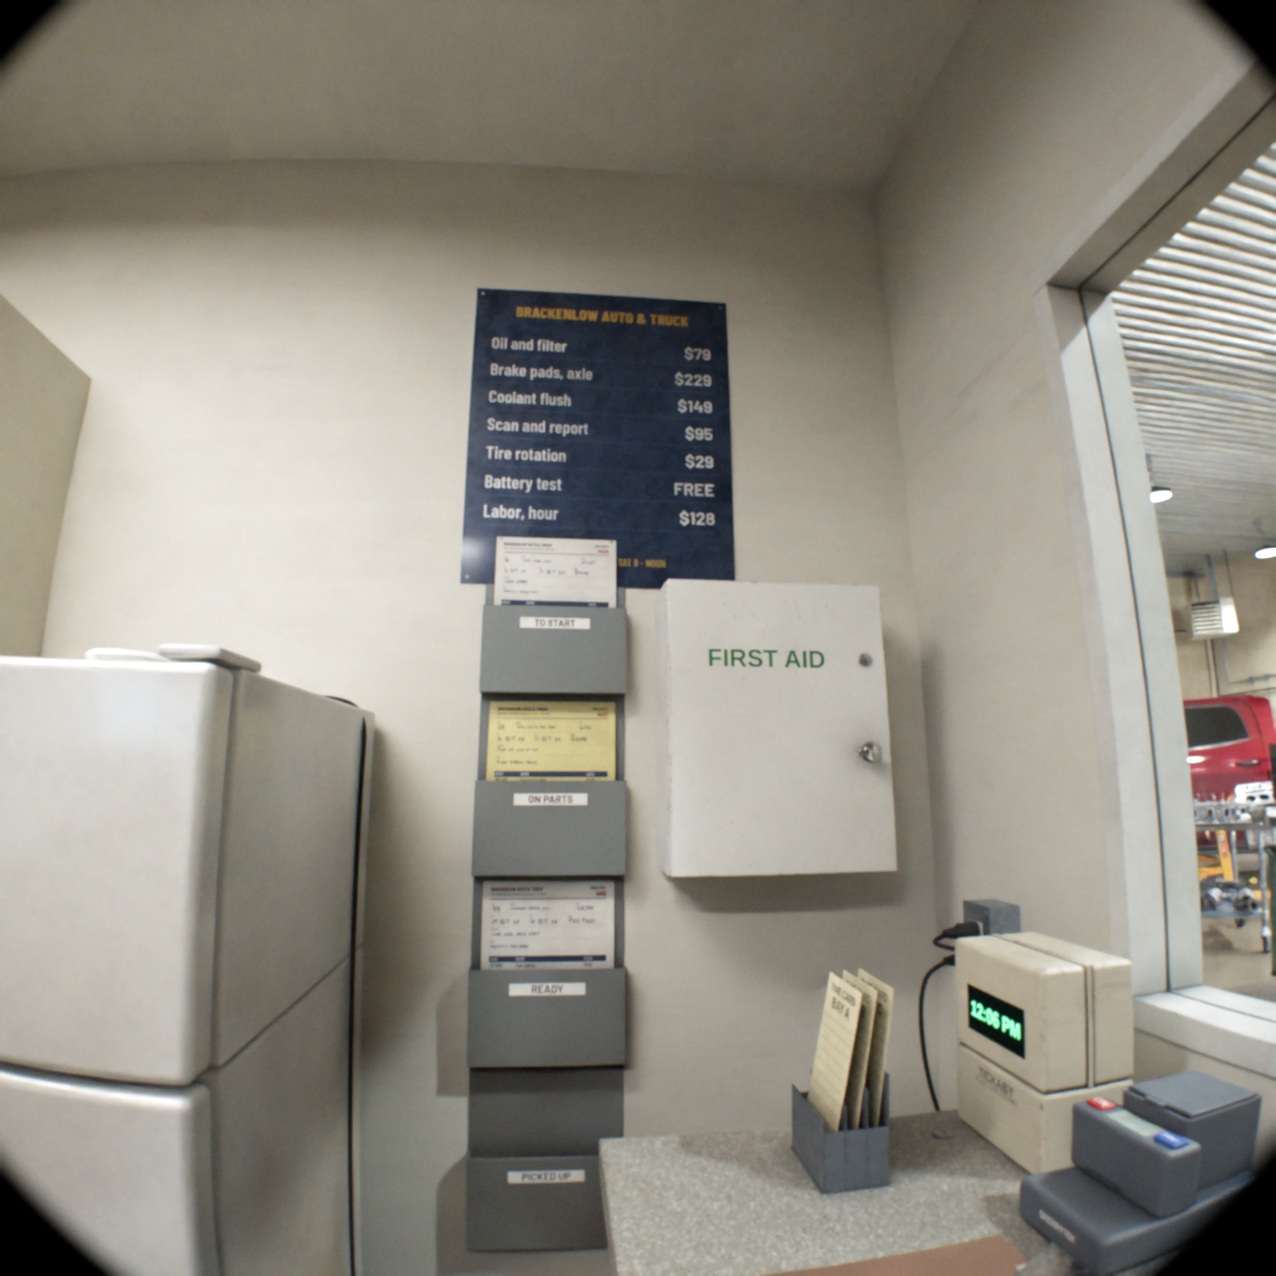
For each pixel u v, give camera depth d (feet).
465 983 3.763
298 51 3.883
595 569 4.287
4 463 3.499
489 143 4.671
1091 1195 1.719
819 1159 2.147
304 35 3.781
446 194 4.755
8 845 1.856
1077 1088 2.105
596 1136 3.652
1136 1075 2.458
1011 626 3.485
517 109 4.403
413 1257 3.425
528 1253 3.491
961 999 2.606
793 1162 2.303
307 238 4.585
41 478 3.819
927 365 4.346
